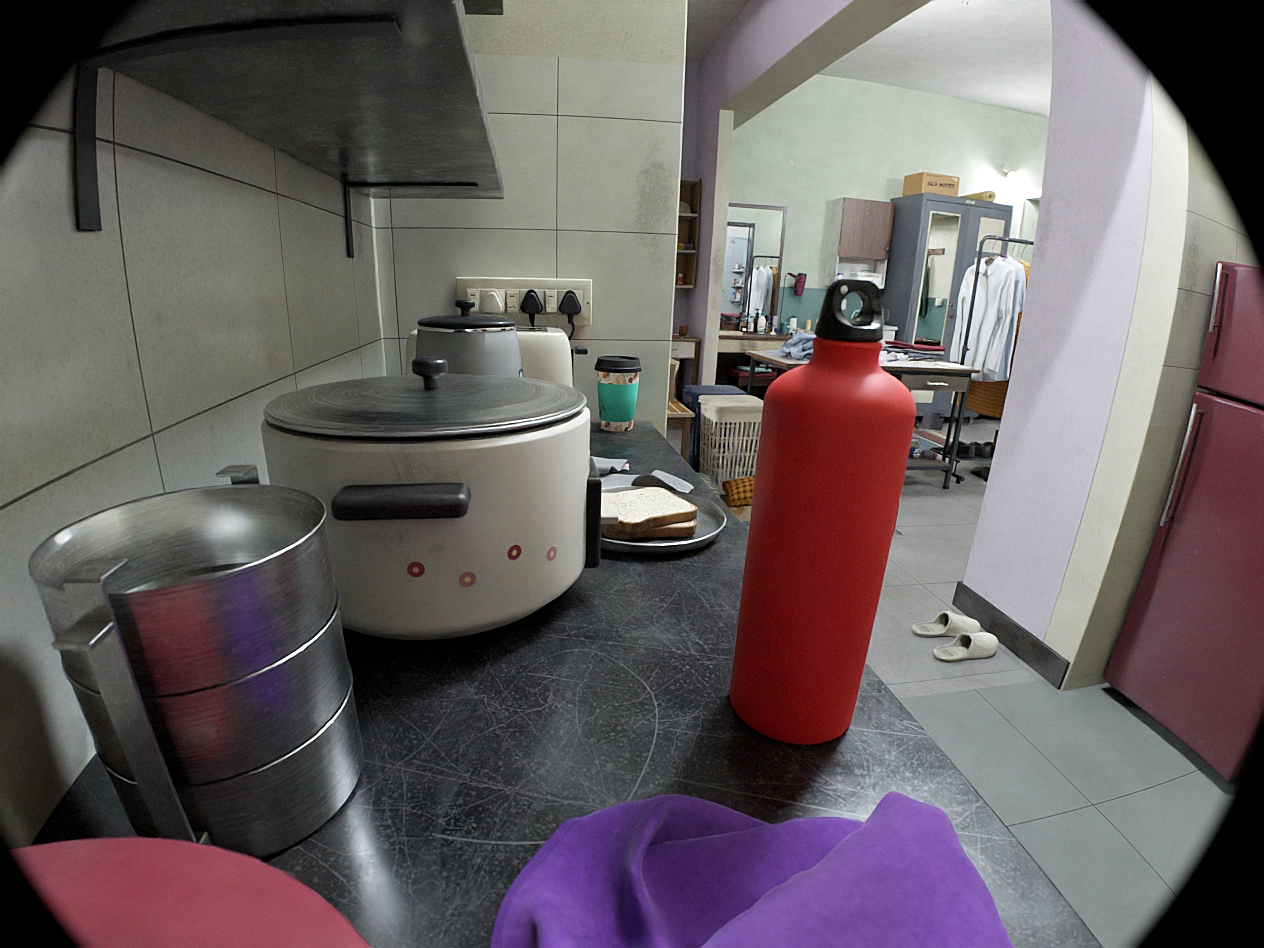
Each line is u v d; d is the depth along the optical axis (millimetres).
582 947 230
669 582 555
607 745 355
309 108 462
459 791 318
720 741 360
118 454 364
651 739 361
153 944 127
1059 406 1710
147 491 397
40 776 272
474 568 405
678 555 612
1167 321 1330
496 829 295
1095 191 1502
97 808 281
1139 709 1594
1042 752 1457
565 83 1008
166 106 391
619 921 248
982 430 5240
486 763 339
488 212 1068
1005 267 3263
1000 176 5149
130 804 248
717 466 3463
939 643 1964
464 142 608
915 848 250
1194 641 1376
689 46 4277
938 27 3505
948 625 1982
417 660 431
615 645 456
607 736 363
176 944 130
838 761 344
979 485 3661
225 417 516
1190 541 1399
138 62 311
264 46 322
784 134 4832
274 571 243
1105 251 1498
